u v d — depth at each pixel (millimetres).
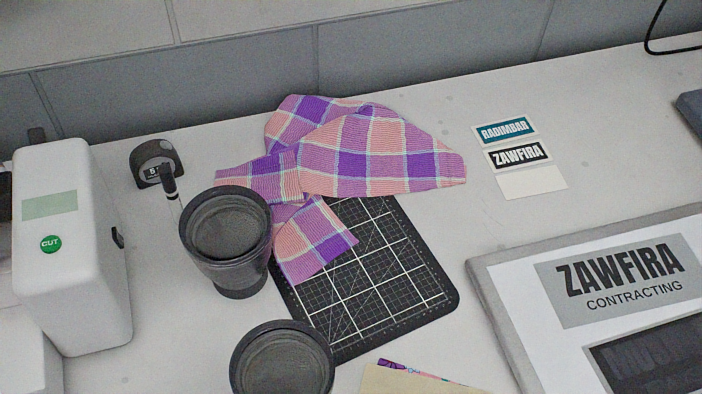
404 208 1002
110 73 981
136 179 983
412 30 1084
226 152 1055
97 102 1016
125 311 825
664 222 976
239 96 1090
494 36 1149
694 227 971
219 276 822
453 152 1052
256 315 891
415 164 1046
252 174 1006
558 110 1132
